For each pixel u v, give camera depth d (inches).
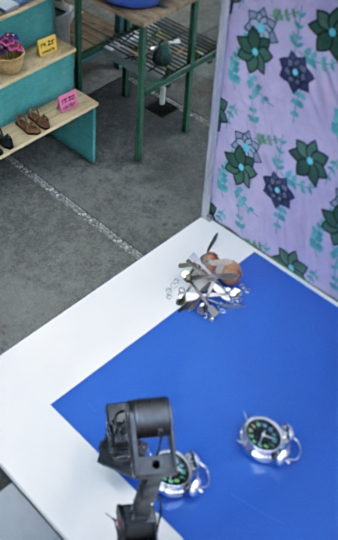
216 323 103.79
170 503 86.11
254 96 103.91
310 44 94.37
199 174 178.27
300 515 84.19
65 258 161.73
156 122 193.56
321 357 98.80
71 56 175.66
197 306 106.10
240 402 94.81
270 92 101.48
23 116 170.86
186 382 97.38
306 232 105.09
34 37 175.87
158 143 187.46
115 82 207.47
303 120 99.25
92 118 177.47
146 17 167.13
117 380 98.25
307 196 102.92
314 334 101.47
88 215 170.88
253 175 108.84
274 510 84.78
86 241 164.94
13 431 94.06
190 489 87.14
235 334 102.28
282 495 85.95
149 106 198.34
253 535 82.95
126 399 96.15
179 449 90.78
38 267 160.37
